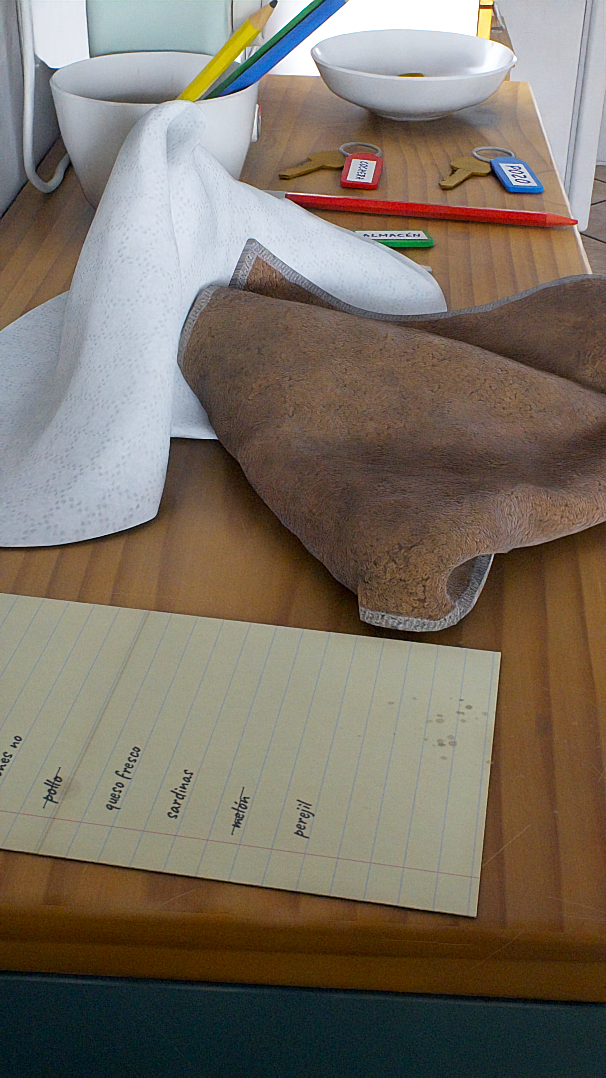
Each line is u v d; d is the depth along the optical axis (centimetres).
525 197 73.5
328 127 84.1
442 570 39.6
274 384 47.4
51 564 43.1
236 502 46.5
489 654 39.3
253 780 34.9
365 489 42.5
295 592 42.0
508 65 83.2
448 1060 33.6
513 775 35.2
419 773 35.2
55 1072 34.7
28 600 41.2
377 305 58.6
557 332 54.0
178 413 49.9
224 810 33.9
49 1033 33.8
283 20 187.3
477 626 40.6
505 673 38.8
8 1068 34.7
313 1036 33.3
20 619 40.4
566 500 43.1
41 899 31.5
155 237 47.4
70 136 65.0
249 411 47.1
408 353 48.9
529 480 44.7
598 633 40.4
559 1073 33.6
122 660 38.9
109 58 69.6
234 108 64.0
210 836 33.2
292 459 45.1
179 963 32.2
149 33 71.4
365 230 67.8
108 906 31.4
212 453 49.3
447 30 186.9
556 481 44.5
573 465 45.6
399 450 45.9
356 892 31.7
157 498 45.3
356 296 58.1
